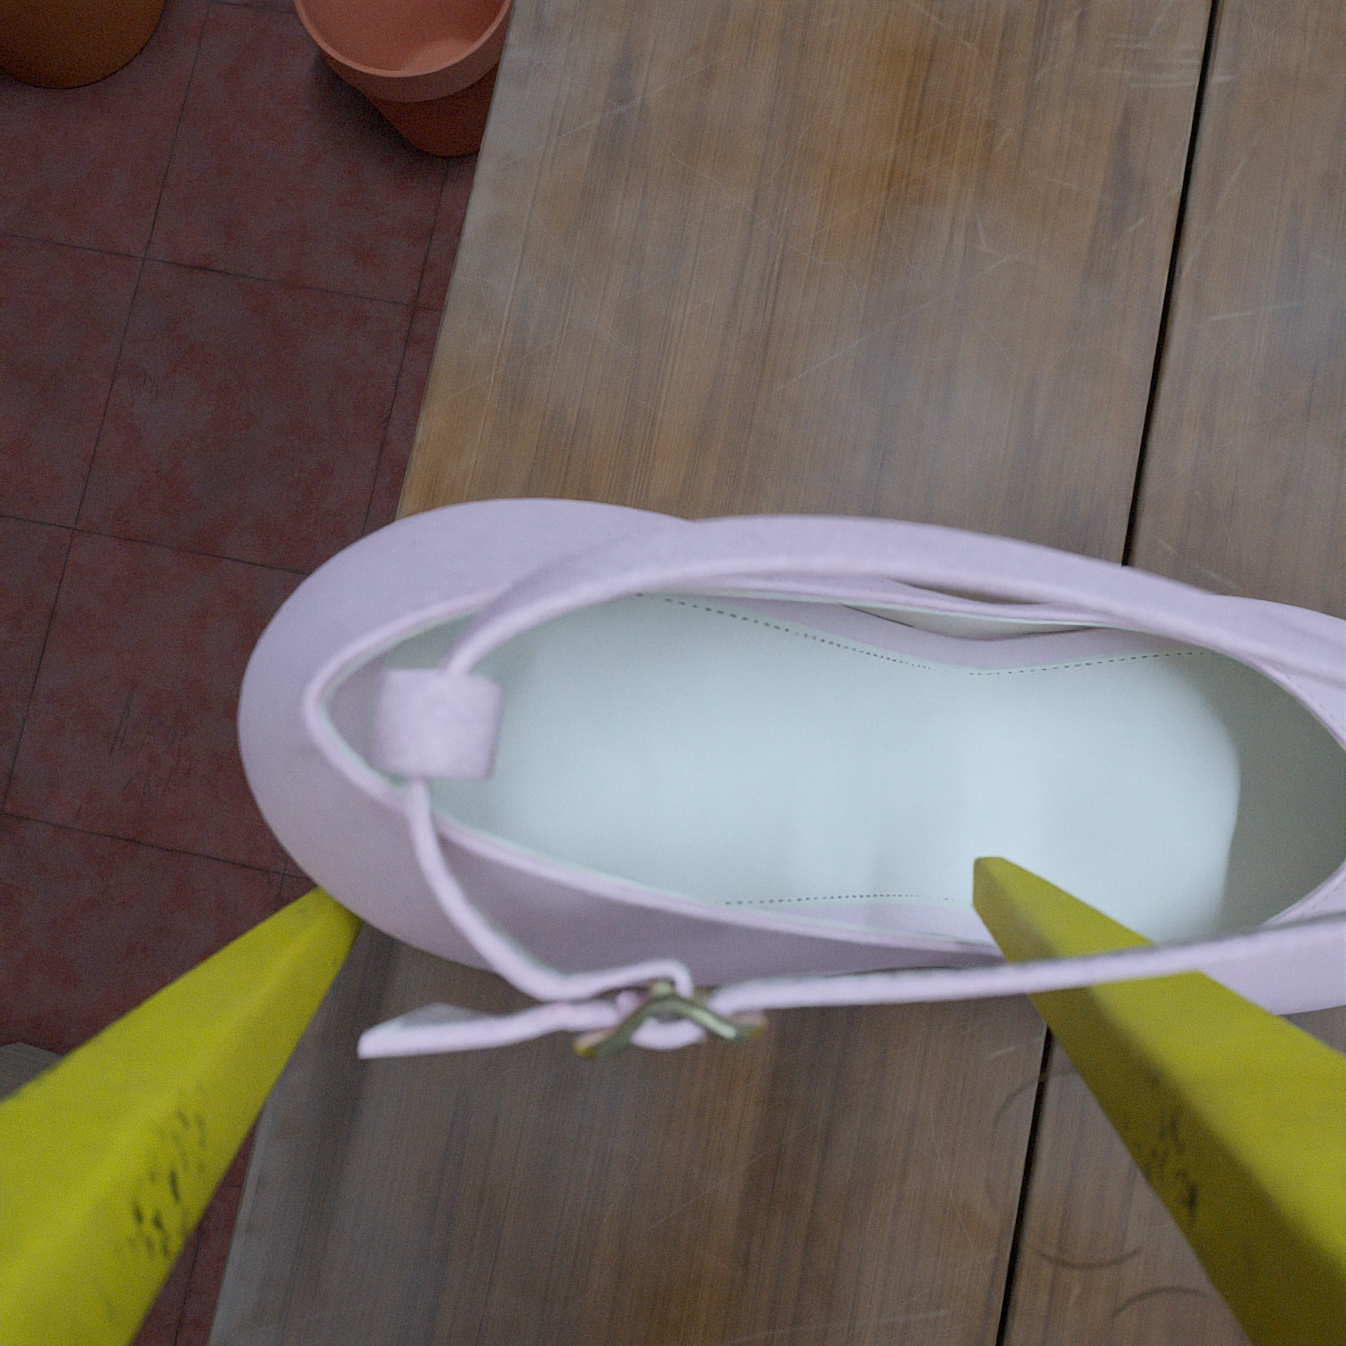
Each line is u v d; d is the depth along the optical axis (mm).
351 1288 221
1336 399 231
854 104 244
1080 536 231
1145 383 234
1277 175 237
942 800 202
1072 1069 219
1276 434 231
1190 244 237
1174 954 71
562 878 87
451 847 84
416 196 1037
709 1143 221
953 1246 216
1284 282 235
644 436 238
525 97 248
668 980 73
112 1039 96
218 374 1027
